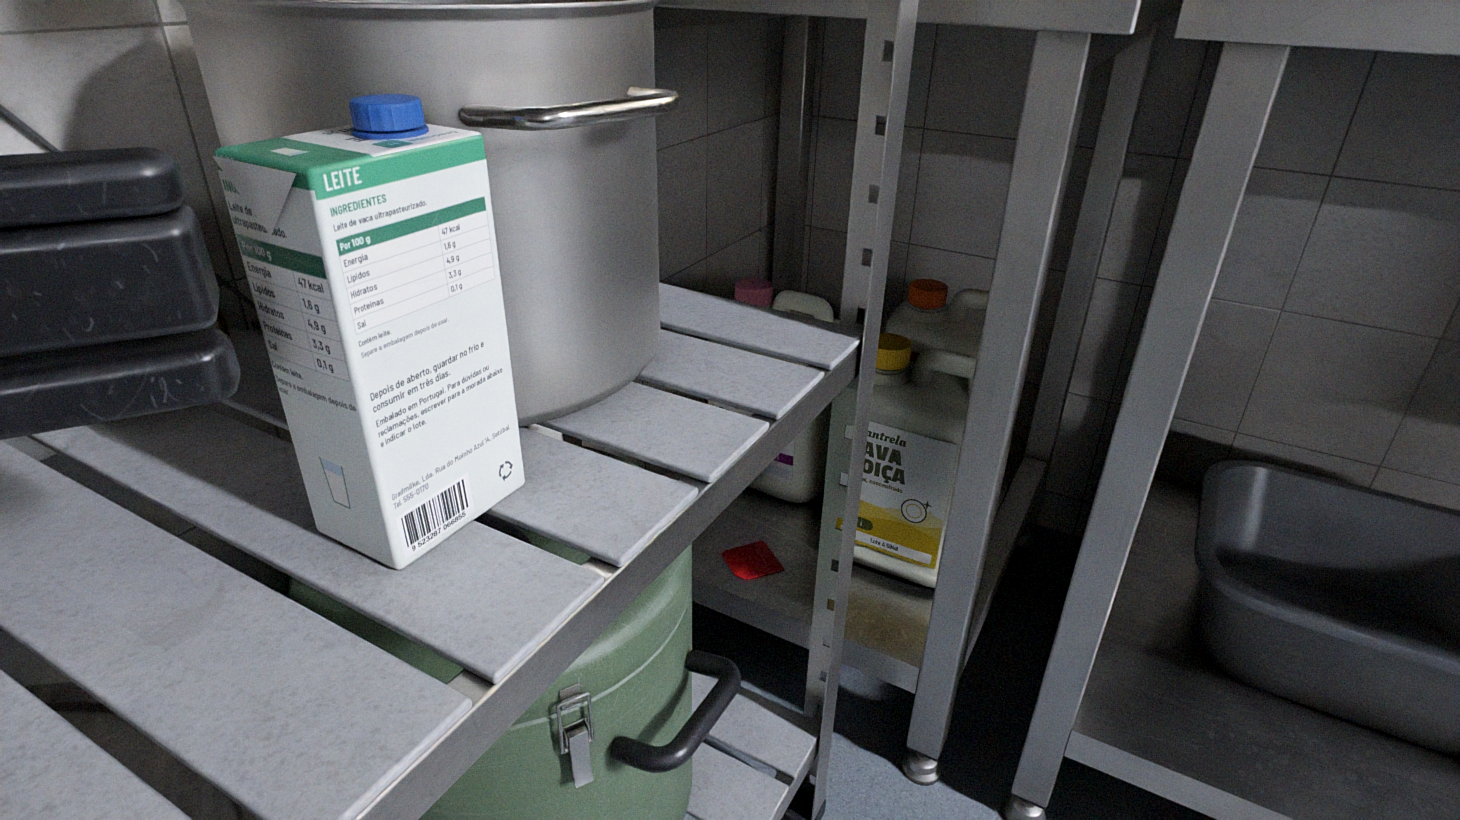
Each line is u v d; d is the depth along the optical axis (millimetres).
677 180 1162
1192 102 1100
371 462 365
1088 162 1191
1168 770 825
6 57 494
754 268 1447
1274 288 1141
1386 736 865
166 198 252
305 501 445
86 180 240
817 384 593
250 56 399
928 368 973
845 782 1007
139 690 331
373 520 385
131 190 245
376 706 326
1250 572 1087
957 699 1124
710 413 539
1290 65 1033
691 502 463
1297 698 895
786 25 1240
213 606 373
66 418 264
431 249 361
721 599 1050
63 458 576
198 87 590
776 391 568
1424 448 1132
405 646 553
